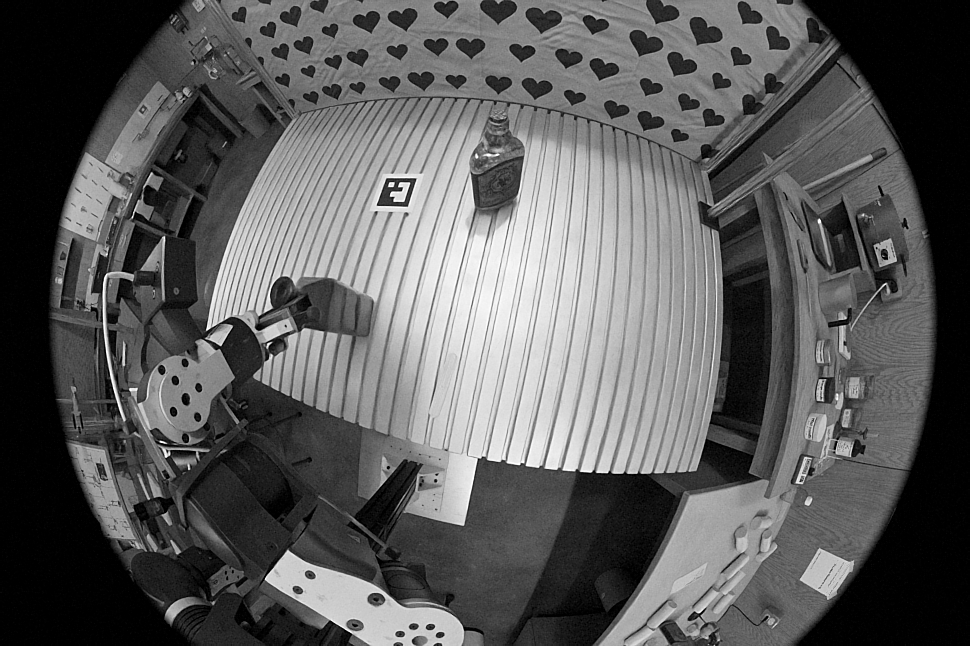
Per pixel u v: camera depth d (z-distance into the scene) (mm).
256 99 1130
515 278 425
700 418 392
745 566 325
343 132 475
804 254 302
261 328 174
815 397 272
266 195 456
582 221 452
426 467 646
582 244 446
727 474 493
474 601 982
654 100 354
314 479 1086
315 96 440
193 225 1320
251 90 1001
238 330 143
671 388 401
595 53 296
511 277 425
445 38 312
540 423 395
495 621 948
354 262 429
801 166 451
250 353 150
